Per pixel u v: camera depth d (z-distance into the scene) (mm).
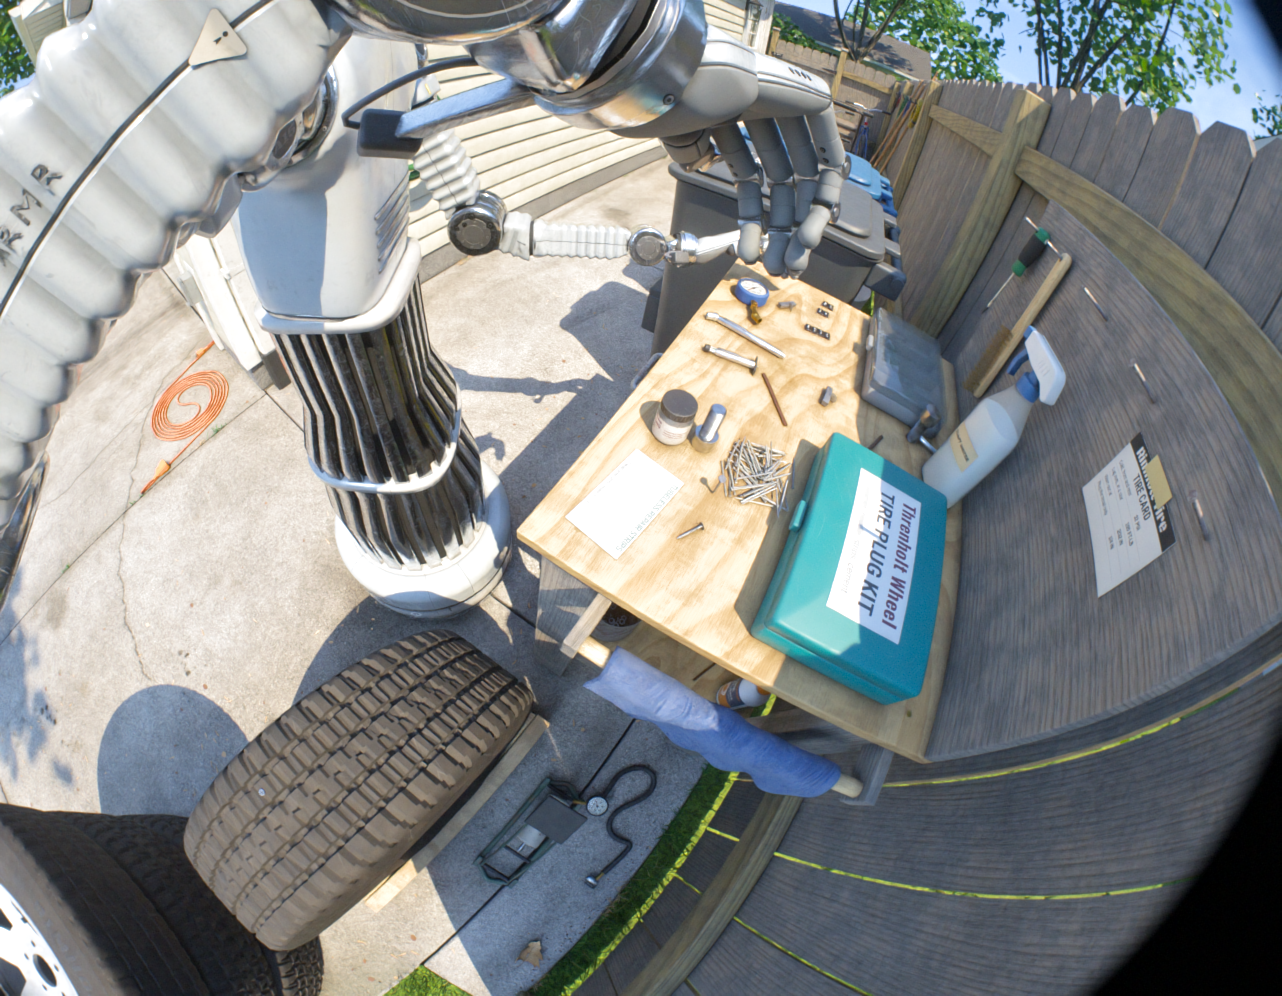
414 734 438
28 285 51
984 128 899
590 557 432
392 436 676
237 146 66
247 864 248
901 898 179
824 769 310
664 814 769
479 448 1512
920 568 356
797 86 130
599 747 898
